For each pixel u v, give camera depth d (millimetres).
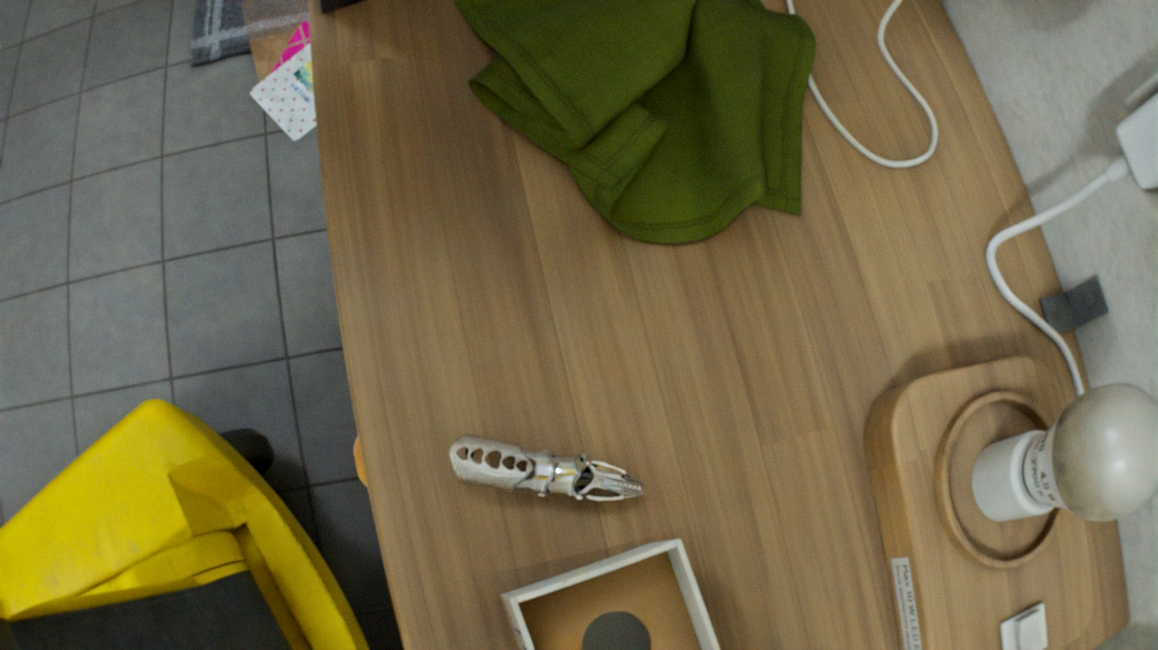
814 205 427
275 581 805
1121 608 392
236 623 671
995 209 454
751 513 371
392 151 393
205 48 1305
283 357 1194
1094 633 384
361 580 1119
